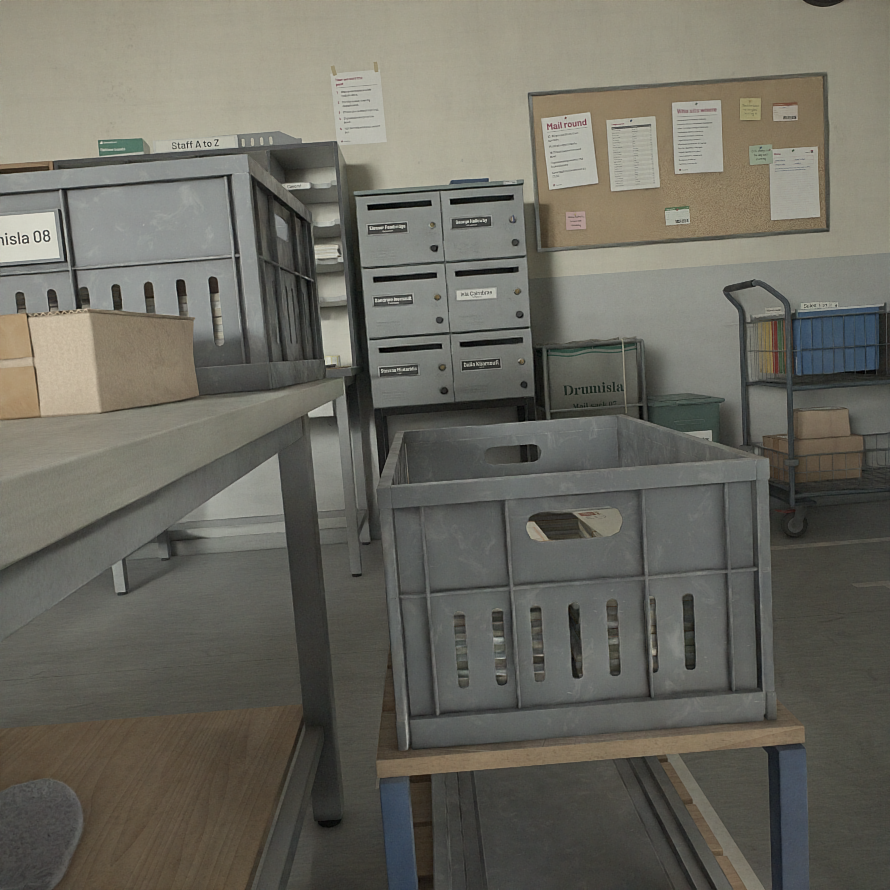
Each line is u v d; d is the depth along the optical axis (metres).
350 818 1.429
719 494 0.827
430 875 1.112
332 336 3.469
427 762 0.826
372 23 3.356
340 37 3.359
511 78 3.394
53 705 2.024
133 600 2.915
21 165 3.039
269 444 1.041
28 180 0.956
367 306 3.080
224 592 2.932
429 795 1.310
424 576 0.829
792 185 3.452
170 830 1.062
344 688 1.996
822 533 3.137
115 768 1.241
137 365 0.757
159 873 0.972
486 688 0.844
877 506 3.523
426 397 3.124
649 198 3.448
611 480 0.811
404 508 0.821
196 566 3.352
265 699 1.965
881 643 2.028
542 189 3.433
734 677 0.841
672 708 0.839
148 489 0.402
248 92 3.374
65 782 1.209
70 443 0.389
